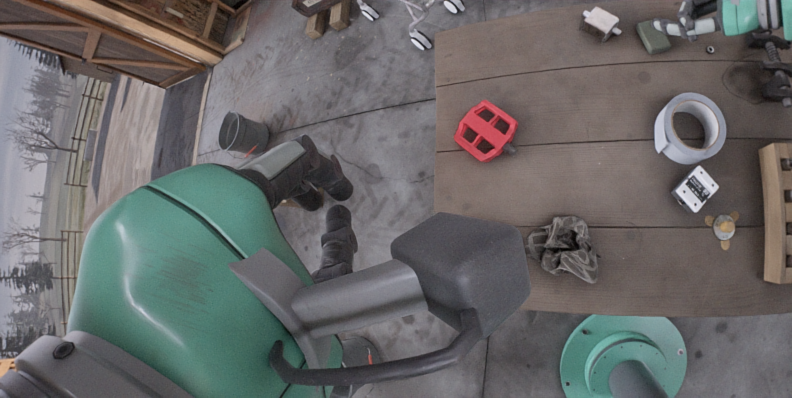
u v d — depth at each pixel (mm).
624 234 394
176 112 3462
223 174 69
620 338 867
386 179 1572
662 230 362
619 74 411
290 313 59
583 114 442
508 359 1157
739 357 650
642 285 370
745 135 291
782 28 228
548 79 476
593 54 435
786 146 225
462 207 540
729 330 698
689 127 346
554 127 467
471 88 552
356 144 1701
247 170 84
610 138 416
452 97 571
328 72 1900
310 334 62
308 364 64
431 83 1492
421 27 1559
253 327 52
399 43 1625
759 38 232
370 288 57
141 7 1951
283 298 60
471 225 55
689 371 760
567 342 1026
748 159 288
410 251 56
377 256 1552
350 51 1820
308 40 2070
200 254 52
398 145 1556
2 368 1456
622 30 407
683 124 352
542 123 478
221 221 59
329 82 1882
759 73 269
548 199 463
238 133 1893
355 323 60
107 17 1792
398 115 1575
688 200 322
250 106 2370
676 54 356
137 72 3316
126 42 2322
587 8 440
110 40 2247
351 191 182
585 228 396
